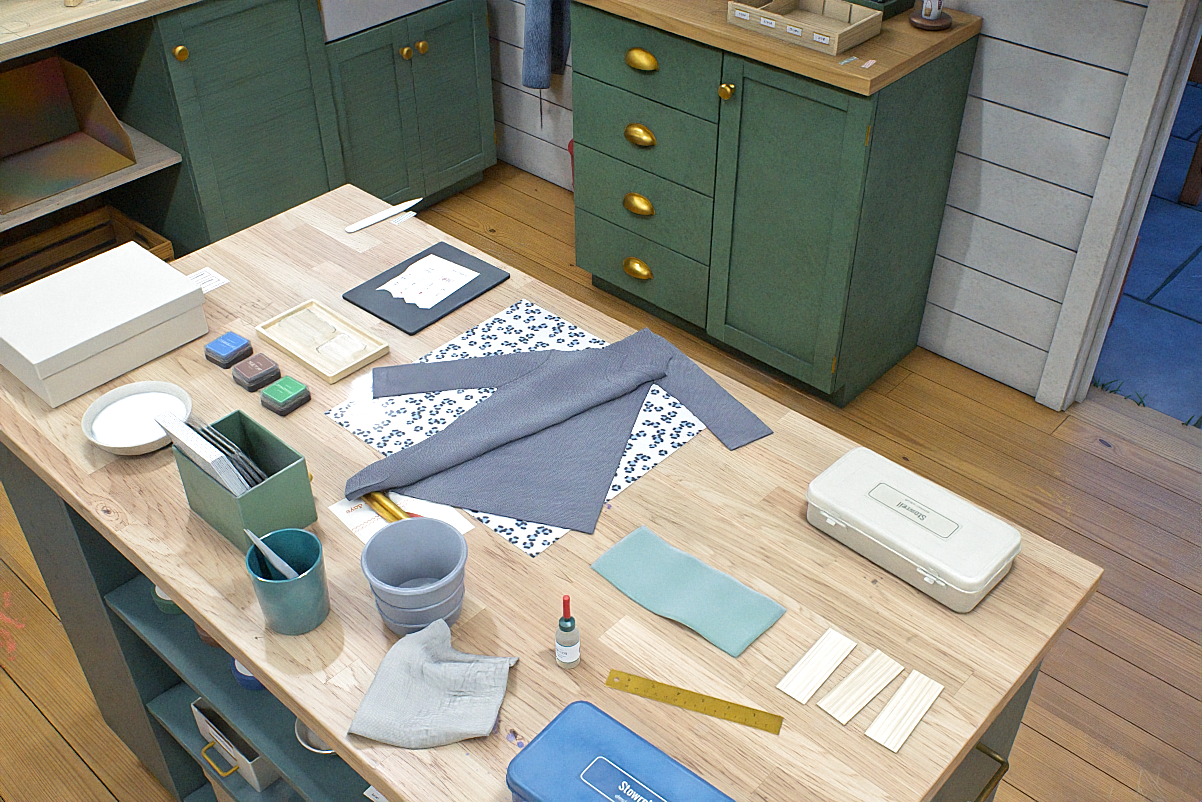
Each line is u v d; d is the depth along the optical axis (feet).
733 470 4.640
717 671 3.868
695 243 9.492
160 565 4.254
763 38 8.127
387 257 5.902
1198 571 8.134
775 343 9.433
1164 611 7.855
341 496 4.534
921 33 8.184
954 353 9.989
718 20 8.395
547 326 5.416
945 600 4.053
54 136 9.724
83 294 5.200
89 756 7.013
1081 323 8.978
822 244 8.624
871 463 4.401
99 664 6.134
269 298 5.617
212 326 5.436
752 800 3.494
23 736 7.124
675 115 8.992
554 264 11.303
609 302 10.786
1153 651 7.590
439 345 5.309
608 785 3.335
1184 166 12.809
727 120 8.662
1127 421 9.382
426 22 10.853
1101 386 9.771
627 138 9.344
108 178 9.226
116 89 9.809
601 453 4.705
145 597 5.362
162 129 9.565
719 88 8.440
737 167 8.834
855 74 7.643
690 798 3.300
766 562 4.250
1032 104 8.479
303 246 5.990
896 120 8.092
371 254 5.926
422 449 4.645
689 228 9.459
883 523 4.152
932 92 8.325
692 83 8.726
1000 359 9.697
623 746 3.435
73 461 4.702
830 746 3.639
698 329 10.288
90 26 8.354
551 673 3.865
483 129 11.988
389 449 4.744
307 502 4.346
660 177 9.420
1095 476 8.903
